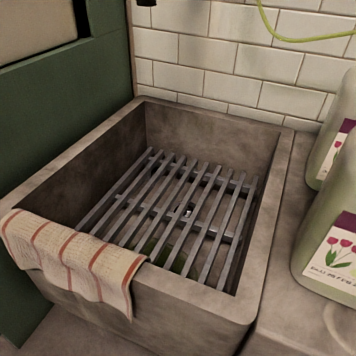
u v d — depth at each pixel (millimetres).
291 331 334
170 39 687
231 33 626
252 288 373
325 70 601
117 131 704
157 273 384
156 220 643
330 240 303
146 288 378
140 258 388
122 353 676
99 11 595
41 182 513
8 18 437
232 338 376
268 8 570
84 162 613
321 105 648
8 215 437
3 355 661
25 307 648
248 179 821
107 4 612
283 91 661
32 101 503
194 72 716
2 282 560
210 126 759
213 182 756
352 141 293
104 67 665
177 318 405
